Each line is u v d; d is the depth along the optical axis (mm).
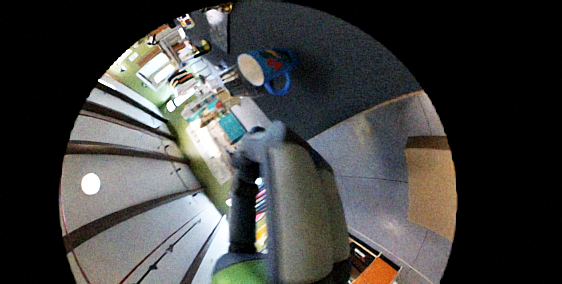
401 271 426
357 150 760
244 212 79
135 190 1454
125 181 1218
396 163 393
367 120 455
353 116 131
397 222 541
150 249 1274
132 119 1376
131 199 1285
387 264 660
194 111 1888
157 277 1073
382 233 818
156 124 3058
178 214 2563
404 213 432
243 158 73
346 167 1057
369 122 450
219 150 4564
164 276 1211
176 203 2706
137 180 1581
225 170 4887
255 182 94
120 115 837
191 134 4373
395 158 384
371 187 807
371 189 818
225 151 4715
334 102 142
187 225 2677
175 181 3150
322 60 72
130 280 591
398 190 460
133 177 1473
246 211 80
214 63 319
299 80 161
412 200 236
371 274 773
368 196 907
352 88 82
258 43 100
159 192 2214
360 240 1388
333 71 80
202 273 2083
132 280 623
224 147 4451
